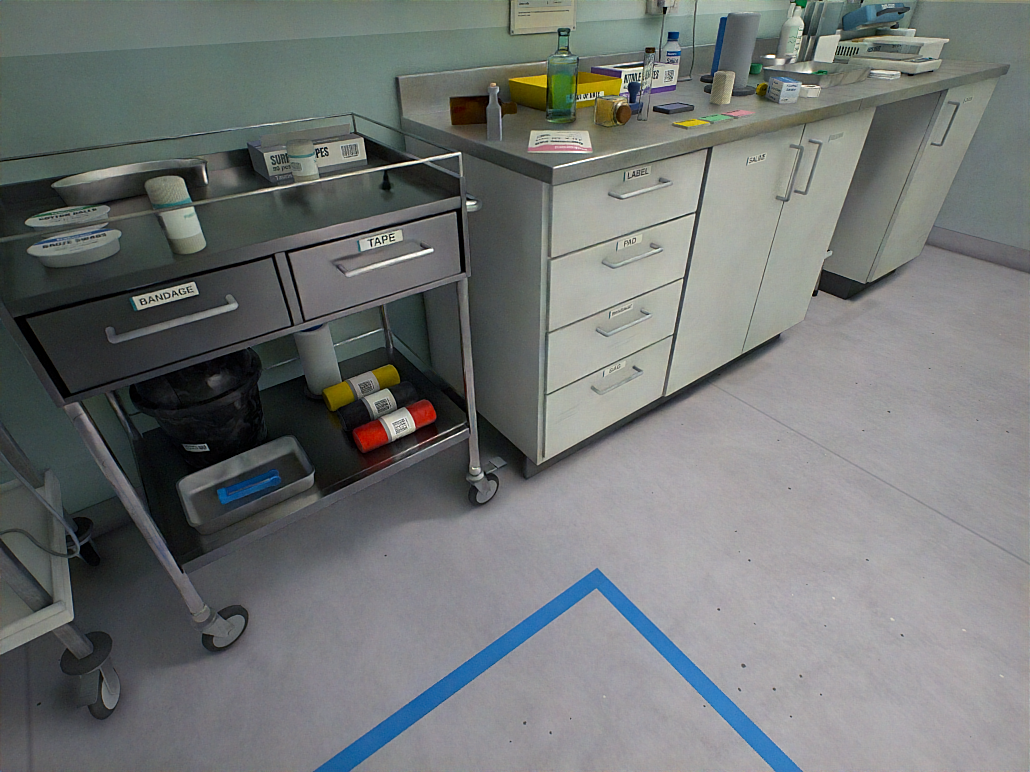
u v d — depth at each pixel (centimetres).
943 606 127.5
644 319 140.4
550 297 121.2
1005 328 227.4
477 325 150.0
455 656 119.0
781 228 167.9
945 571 135.0
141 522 94.1
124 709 110.8
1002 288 256.3
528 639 121.9
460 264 111.2
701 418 182.5
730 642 121.0
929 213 241.4
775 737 105.8
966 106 210.2
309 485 117.5
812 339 221.7
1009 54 247.6
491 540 143.5
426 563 138.0
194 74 112.7
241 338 89.5
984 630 122.8
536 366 133.0
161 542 98.4
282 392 146.2
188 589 106.4
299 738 106.3
